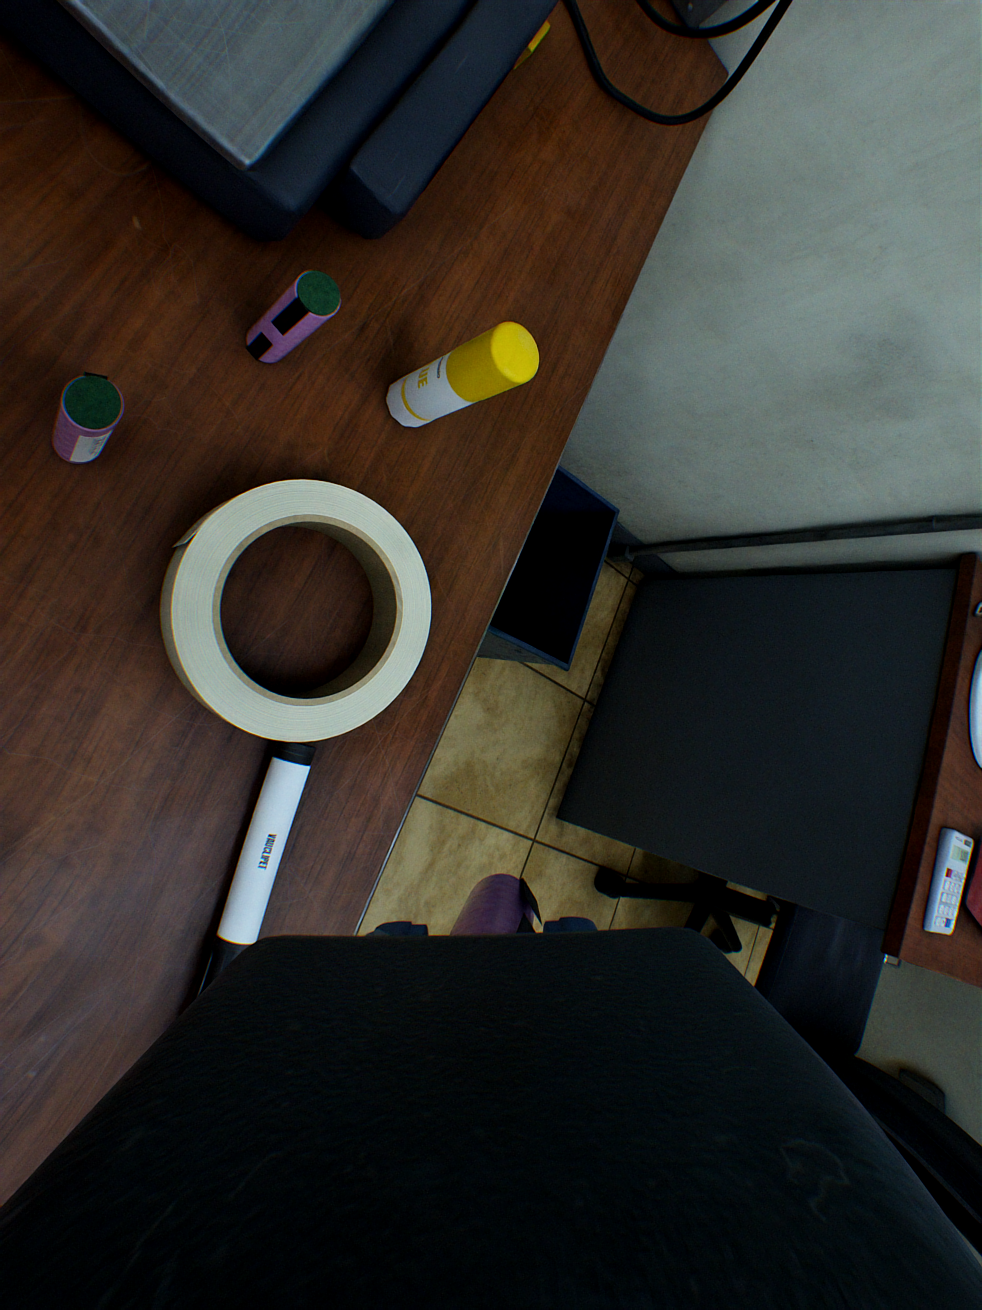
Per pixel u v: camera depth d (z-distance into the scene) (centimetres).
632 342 93.6
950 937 98.0
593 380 44.5
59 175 25.5
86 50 23.3
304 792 31.1
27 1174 24.9
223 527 27.0
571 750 146.5
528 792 138.6
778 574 139.5
